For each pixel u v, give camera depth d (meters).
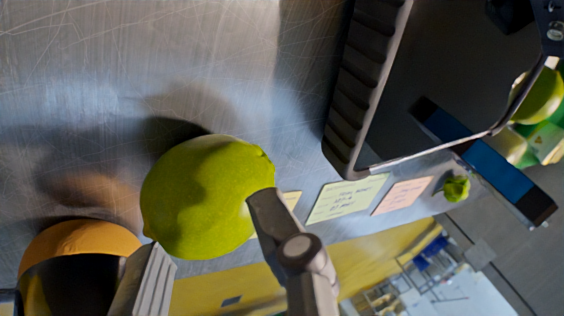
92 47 0.096
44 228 0.142
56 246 0.124
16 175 0.114
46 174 0.122
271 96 0.151
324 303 0.050
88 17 0.088
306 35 0.133
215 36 0.115
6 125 0.097
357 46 0.130
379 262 4.782
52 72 0.094
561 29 0.120
